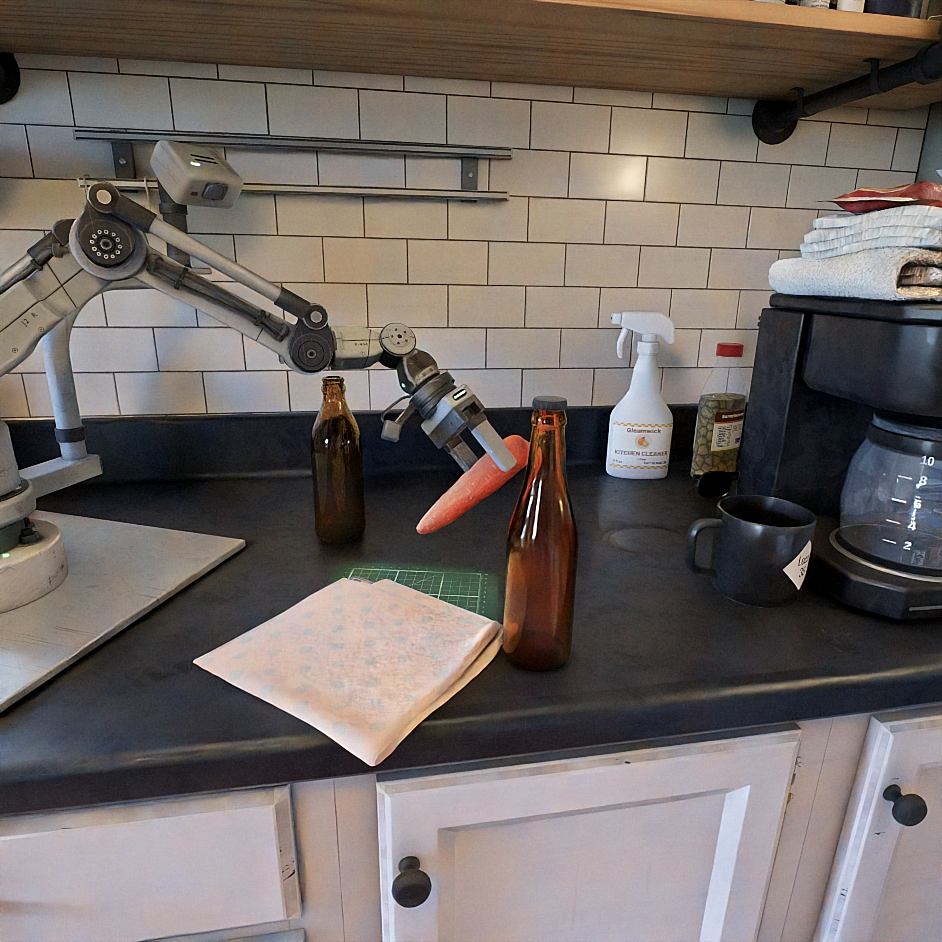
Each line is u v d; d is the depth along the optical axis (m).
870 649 0.570
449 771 0.504
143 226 0.551
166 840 0.465
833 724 0.578
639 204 1.002
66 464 0.729
